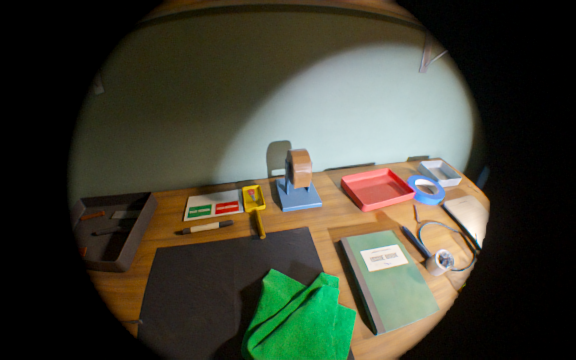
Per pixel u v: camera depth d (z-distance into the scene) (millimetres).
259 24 387
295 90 496
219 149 565
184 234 477
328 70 477
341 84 505
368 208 516
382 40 443
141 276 382
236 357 274
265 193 597
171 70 411
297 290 364
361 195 576
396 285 349
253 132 550
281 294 349
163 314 323
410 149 702
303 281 380
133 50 362
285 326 292
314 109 539
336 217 515
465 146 754
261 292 342
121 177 557
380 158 703
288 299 346
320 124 572
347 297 351
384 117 594
